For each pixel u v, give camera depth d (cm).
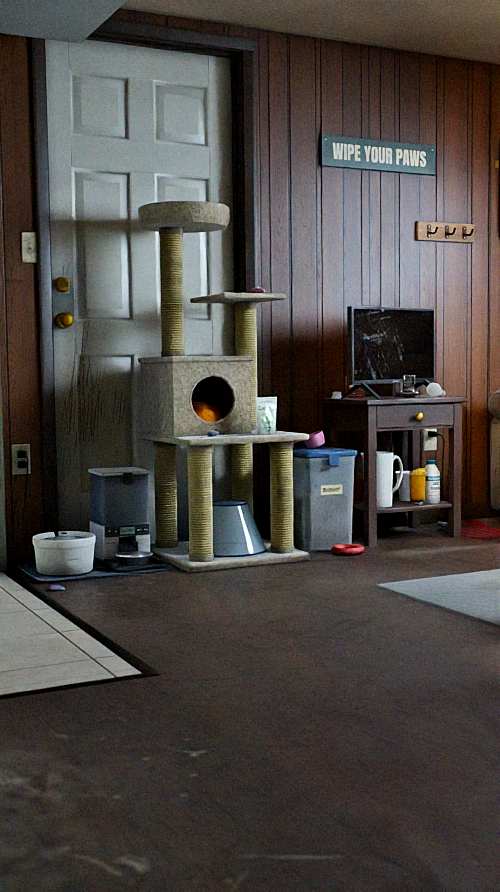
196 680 249.5
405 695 236.3
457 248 485.2
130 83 417.7
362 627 297.6
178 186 430.1
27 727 218.5
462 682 245.4
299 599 334.0
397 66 464.2
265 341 443.5
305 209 448.0
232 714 224.9
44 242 397.6
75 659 268.8
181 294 407.0
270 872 154.9
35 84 391.9
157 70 422.4
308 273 450.7
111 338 420.9
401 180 469.0
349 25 430.0
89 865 157.7
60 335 411.4
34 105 392.2
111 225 418.3
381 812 175.0
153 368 403.0
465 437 494.3
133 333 425.0
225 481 447.9
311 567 386.2
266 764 196.6
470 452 496.7
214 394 427.2
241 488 427.4
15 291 394.6
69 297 412.0
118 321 421.8
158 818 173.8
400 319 447.4
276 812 175.5
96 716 224.8
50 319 400.8
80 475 419.1
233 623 304.0
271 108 437.7
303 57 442.9
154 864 157.8
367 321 432.5
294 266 447.4
